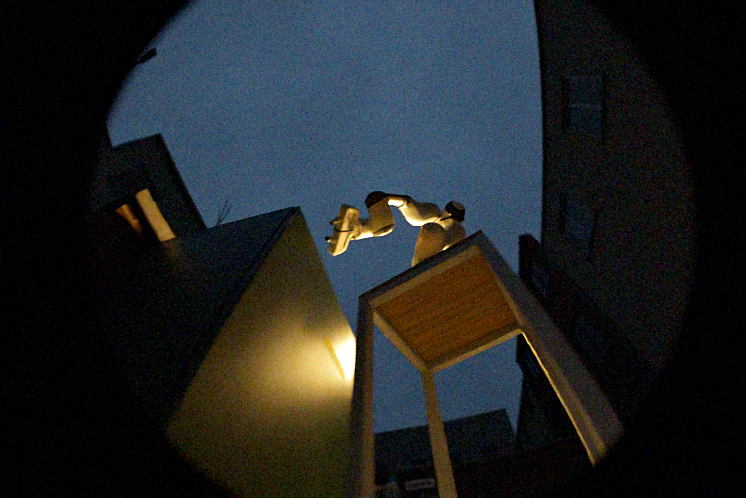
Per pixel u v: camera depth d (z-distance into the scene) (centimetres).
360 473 36.1
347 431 68.8
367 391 49.3
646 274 452.1
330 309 80.2
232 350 35.3
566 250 729.8
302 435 46.6
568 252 721.4
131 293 48.5
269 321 46.6
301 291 63.0
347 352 86.6
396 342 78.5
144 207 73.0
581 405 28.4
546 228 818.9
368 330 63.0
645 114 376.4
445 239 105.3
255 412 36.1
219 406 29.9
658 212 400.1
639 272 470.5
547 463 386.8
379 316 73.6
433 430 68.6
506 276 51.4
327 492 48.1
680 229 356.1
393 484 225.7
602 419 25.7
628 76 385.0
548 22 545.0
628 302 513.5
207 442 26.0
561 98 593.0
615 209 508.7
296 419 46.3
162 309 40.4
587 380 30.1
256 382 38.5
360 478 35.4
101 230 58.6
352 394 49.3
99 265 56.1
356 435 41.8
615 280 546.8
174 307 40.1
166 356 30.0
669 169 356.6
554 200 738.6
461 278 72.9
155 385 25.8
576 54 496.5
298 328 57.1
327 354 69.5
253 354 39.7
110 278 59.1
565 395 57.6
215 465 25.5
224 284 43.4
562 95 588.5
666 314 406.7
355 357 56.9
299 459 43.0
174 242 71.9
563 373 32.5
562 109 603.2
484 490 378.5
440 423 70.3
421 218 124.0
